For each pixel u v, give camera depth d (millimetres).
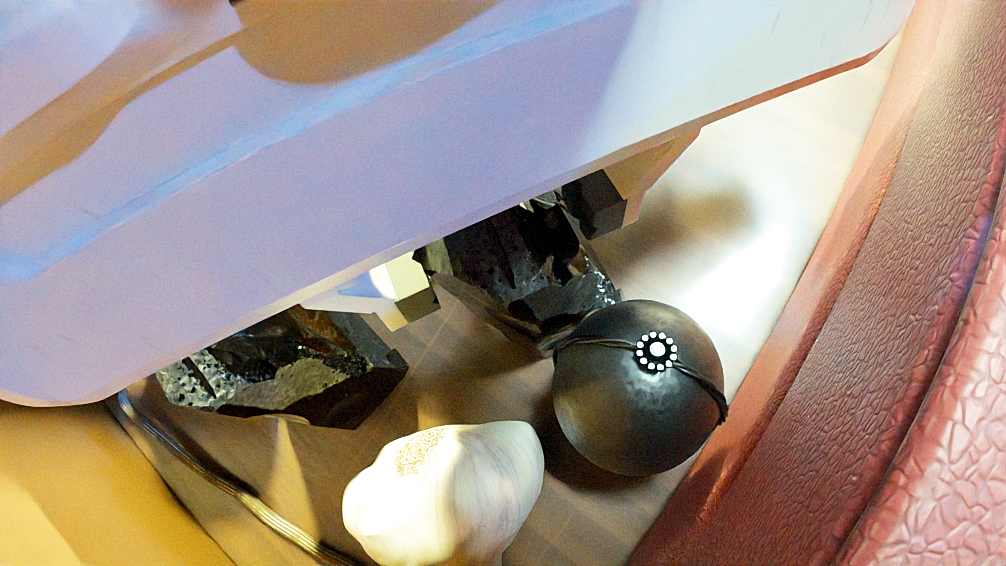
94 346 76
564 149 87
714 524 94
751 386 146
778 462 79
